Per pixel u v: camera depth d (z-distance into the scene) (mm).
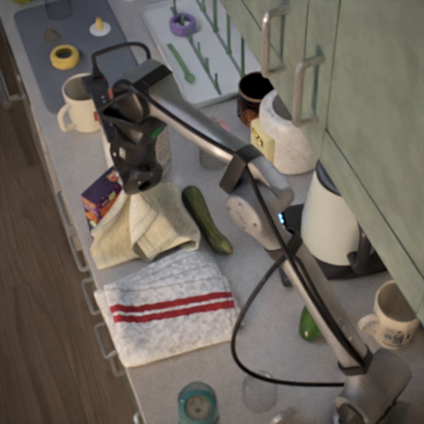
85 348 2394
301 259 1138
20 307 2481
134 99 1126
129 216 1466
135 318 1394
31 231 2658
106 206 1457
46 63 1827
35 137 2449
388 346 1387
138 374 1363
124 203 1452
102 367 2356
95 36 1884
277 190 1103
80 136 1698
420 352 1388
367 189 901
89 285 2529
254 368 1370
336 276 1466
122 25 1918
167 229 1493
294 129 1534
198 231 1525
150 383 1353
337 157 950
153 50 1864
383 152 832
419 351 1389
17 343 2405
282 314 1434
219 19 1924
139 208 1451
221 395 1340
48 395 2303
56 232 2655
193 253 1489
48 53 1847
